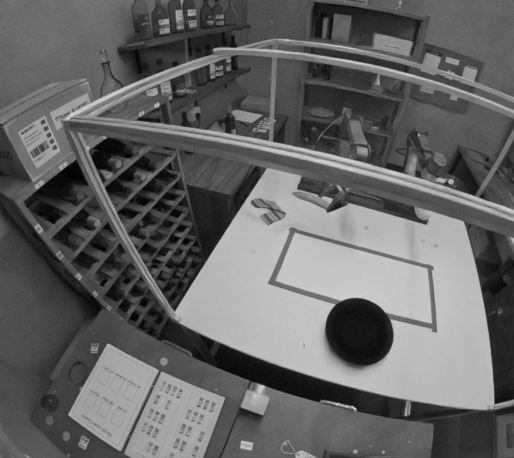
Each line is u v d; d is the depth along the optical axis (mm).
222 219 1528
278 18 1946
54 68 692
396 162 2525
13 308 721
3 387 477
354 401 1311
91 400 512
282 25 1982
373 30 1756
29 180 558
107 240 912
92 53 827
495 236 1298
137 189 1026
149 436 473
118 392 545
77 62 778
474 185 2299
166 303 761
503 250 1217
